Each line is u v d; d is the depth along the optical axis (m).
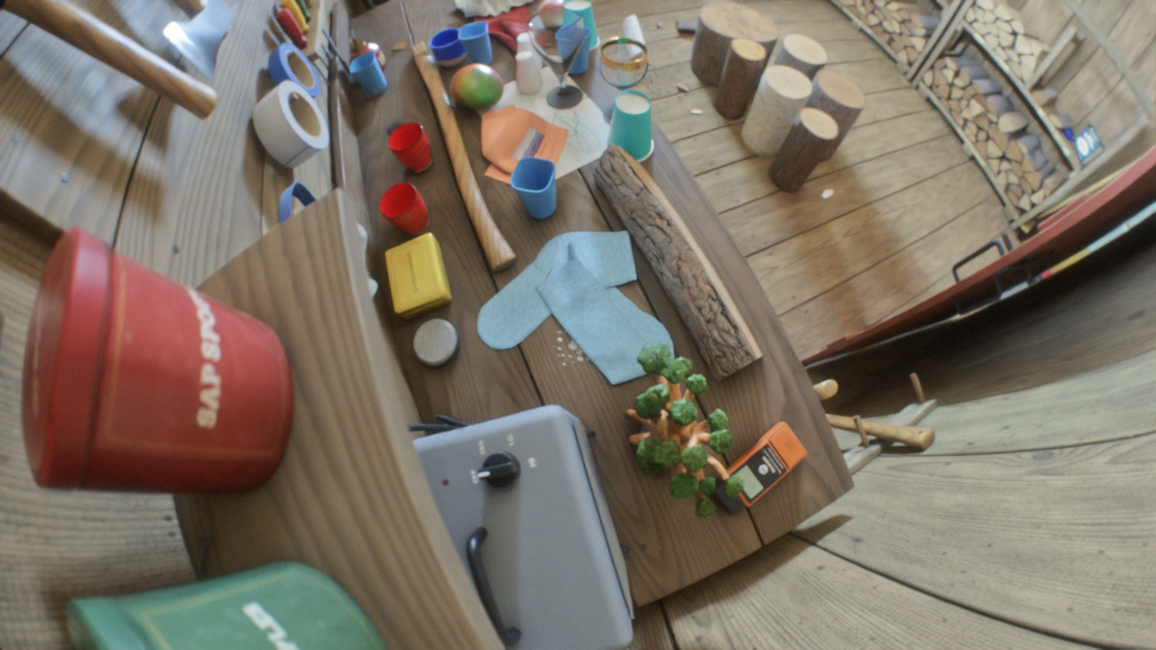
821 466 0.559
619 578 0.336
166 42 0.180
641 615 0.582
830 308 1.526
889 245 1.594
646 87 1.865
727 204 1.665
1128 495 0.103
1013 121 1.318
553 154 0.717
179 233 0.218
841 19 2.094
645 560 0.538
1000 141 1.431
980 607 0.188
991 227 1.611
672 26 2.017
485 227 0.656
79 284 0.054
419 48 0.815
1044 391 0.396
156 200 0.191
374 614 0.144
